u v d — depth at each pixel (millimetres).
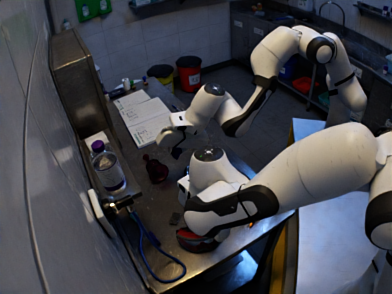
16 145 182
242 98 3076
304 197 371
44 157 278
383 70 1712
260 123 2709
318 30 2602
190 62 2986
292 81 2863
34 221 156
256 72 806
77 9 2184
